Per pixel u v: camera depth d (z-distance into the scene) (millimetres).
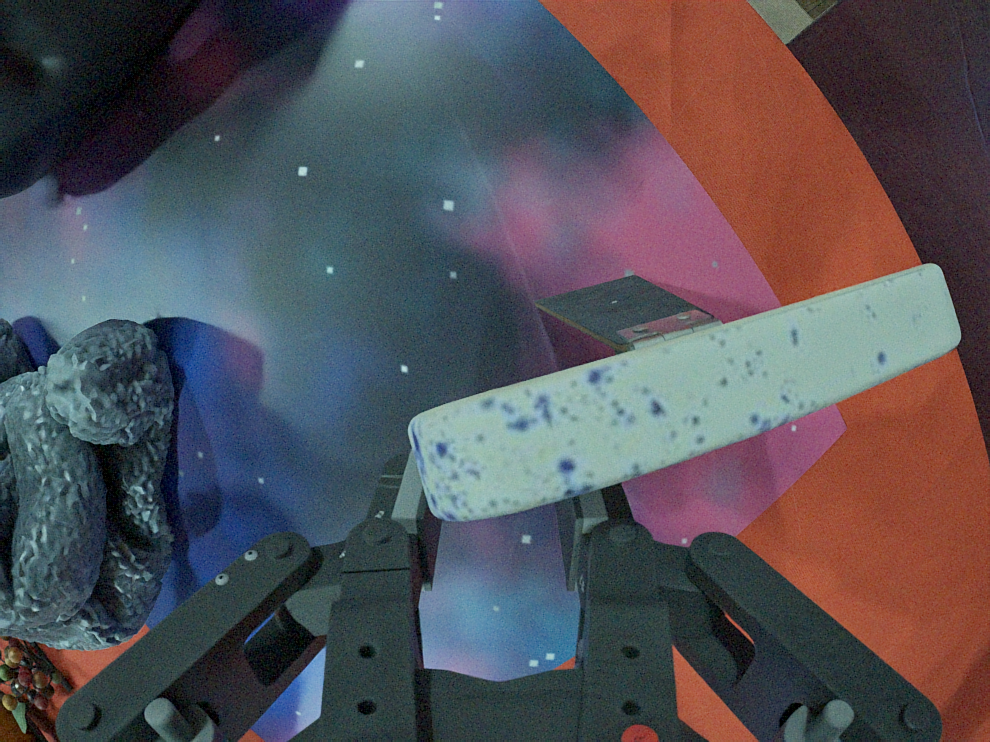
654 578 76
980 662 237
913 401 210
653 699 50
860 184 198
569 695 57
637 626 62
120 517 181
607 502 105
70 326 196
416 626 90
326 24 187
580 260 200
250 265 196
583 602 92
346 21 187
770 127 196
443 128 193
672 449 73
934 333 73
